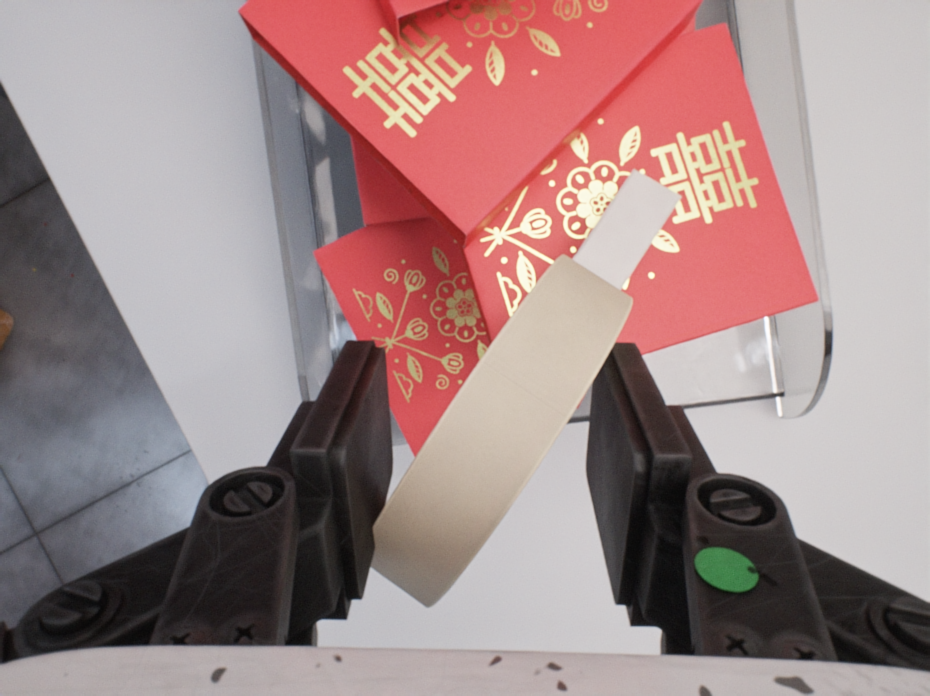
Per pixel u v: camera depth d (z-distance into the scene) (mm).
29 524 1240
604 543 108
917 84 336
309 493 88
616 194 194
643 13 197
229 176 356
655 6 197
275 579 67
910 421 340
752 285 206
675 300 204
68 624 67
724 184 208
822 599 71
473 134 191
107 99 359
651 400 97
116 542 1232
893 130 337
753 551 71
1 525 1243
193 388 360
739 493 81
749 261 206
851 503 343
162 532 1227
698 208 207
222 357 359
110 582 74
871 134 337
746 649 58
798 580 67
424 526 104
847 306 340
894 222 338
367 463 104
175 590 66
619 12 197
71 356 1227
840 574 75
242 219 356
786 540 72
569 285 114
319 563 85
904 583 343
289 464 96
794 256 207
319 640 360
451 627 356
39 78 360
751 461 345
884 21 336
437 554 105
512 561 353
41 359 1230
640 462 86
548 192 206
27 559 1242
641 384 101
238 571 68
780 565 69
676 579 82
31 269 1227
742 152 209
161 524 1226
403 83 192
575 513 351
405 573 112
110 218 360
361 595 100
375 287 265
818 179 339
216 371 359
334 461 87
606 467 107
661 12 197
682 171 208
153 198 359
